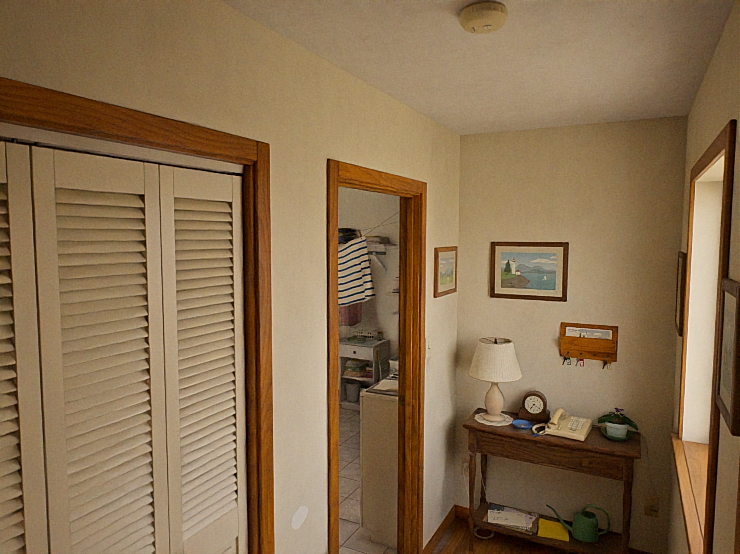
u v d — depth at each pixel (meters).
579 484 3.021
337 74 1.902
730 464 1.154
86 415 1.115
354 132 2.030
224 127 1.399
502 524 2.966
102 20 1.074
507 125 2.916
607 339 2.833
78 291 1.098
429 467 2.939
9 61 0.920
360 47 1.706
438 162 2.882
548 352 3.050
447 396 3.178
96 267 1.130
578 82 2.091
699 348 2.188
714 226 2.134
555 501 3.090
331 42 1.662
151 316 1.247
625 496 2.616
